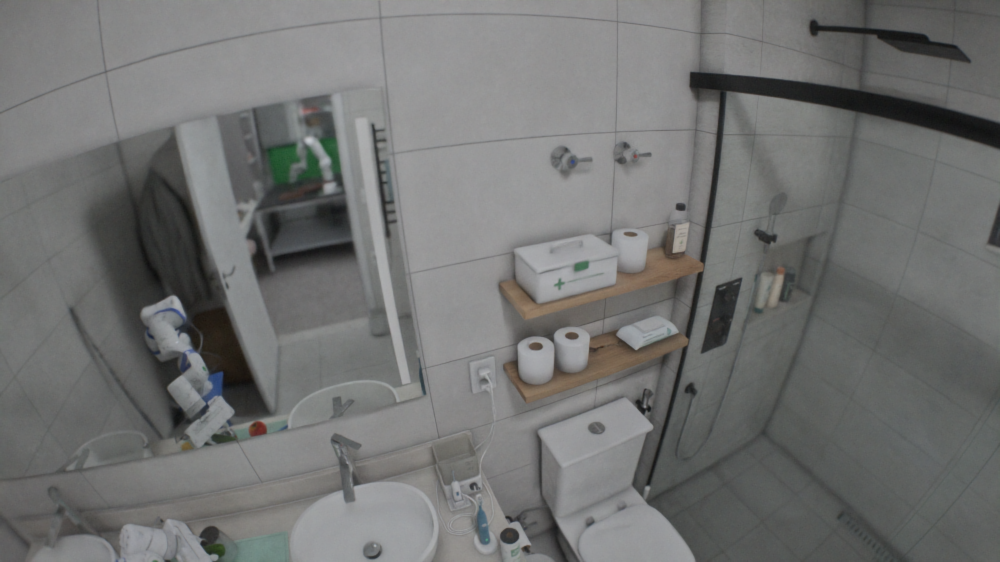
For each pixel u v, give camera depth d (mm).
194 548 775
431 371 1185
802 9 1039
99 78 563
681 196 1281
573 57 954
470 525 1120
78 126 577
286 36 702
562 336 1218
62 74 517
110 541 898
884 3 1078
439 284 1080
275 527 1074
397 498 1129
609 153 1111
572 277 1036
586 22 925
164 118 662
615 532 1387
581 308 1307
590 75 992
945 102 994
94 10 499
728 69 1026
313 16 705
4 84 450
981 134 439
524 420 1428
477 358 1230
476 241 1069
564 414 1499
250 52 686
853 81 1290
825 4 1069
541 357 1136
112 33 539
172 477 981
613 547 1331
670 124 1148
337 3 712
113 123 614
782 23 1032
